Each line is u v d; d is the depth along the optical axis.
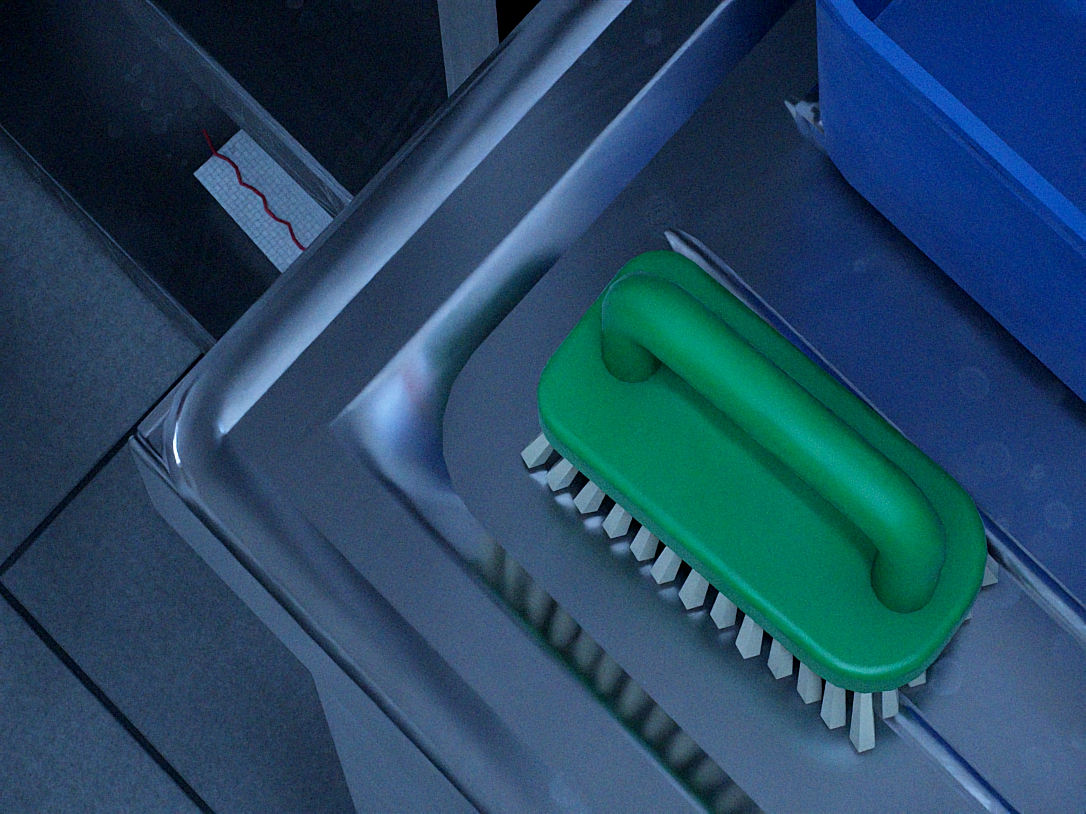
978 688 0.710
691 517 0.687
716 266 0.742
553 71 0.756
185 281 1.499
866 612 0.679
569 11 0.760
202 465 0.724
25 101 1.532
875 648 0.677
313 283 0.738
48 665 1.605
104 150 1.522
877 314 0.740
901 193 0.718
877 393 0.734
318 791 1.580
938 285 0.742
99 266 1.676
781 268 0.745
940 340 0.738
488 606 0.713
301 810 1.577
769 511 0.687
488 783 0.698
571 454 0.698
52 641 1.611
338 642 0.710
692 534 0.686
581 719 0.703
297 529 0.719
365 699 0.716
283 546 0.717
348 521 0.720
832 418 0.653
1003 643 0.713
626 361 0.687
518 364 0.739
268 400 0.730
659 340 0.661
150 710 1.596
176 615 1.612
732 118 0.758
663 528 0.689
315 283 0.738
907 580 0.658
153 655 1.605
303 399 0.730
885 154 0.707
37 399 1.652
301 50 1.115
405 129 1.104
